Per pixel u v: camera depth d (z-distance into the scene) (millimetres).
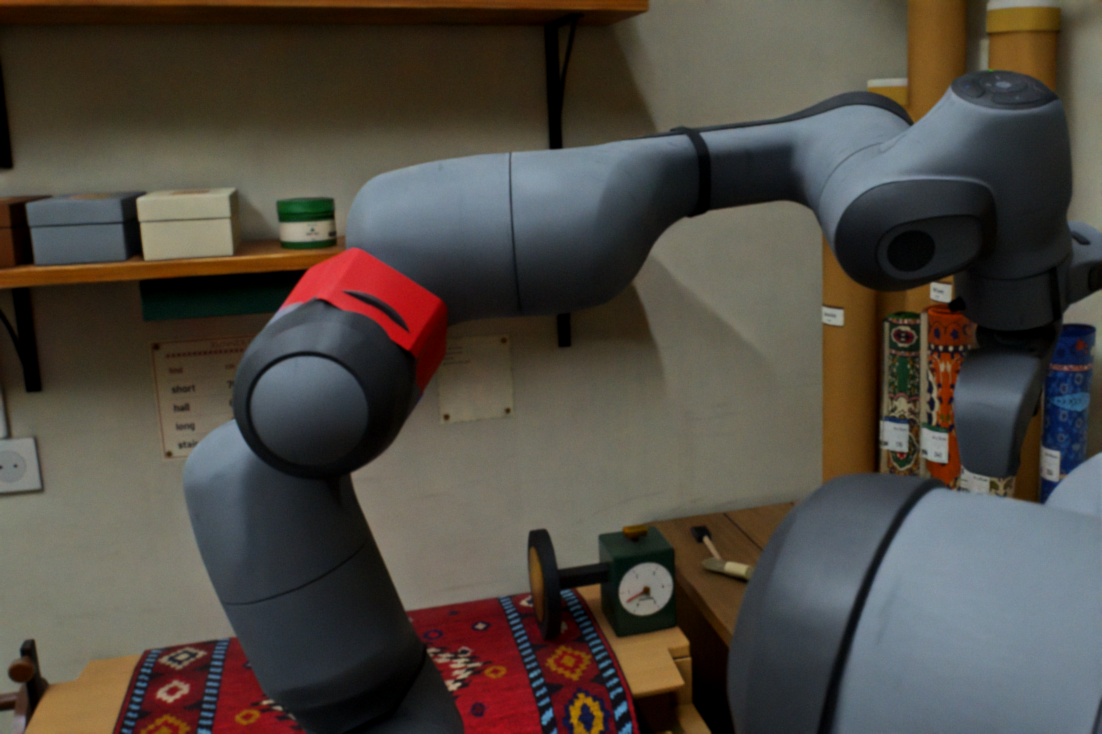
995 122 695
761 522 1998
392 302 658
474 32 1776
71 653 1710
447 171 686
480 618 1657
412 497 1865
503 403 1893
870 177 717
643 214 720
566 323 1873
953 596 270
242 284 1524
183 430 1717
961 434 792
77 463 1669
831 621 278
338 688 724
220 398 1729
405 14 1576
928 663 264
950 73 1800
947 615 268
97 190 1619
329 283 649
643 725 2095
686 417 2020
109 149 1616
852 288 1884
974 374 796
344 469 645
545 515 1955
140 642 1745
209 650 1566
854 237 719
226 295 1519
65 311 1630
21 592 1669
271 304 1542
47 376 1635
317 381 620
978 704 255
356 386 630
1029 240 743
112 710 1394
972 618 265
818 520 300
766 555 305
